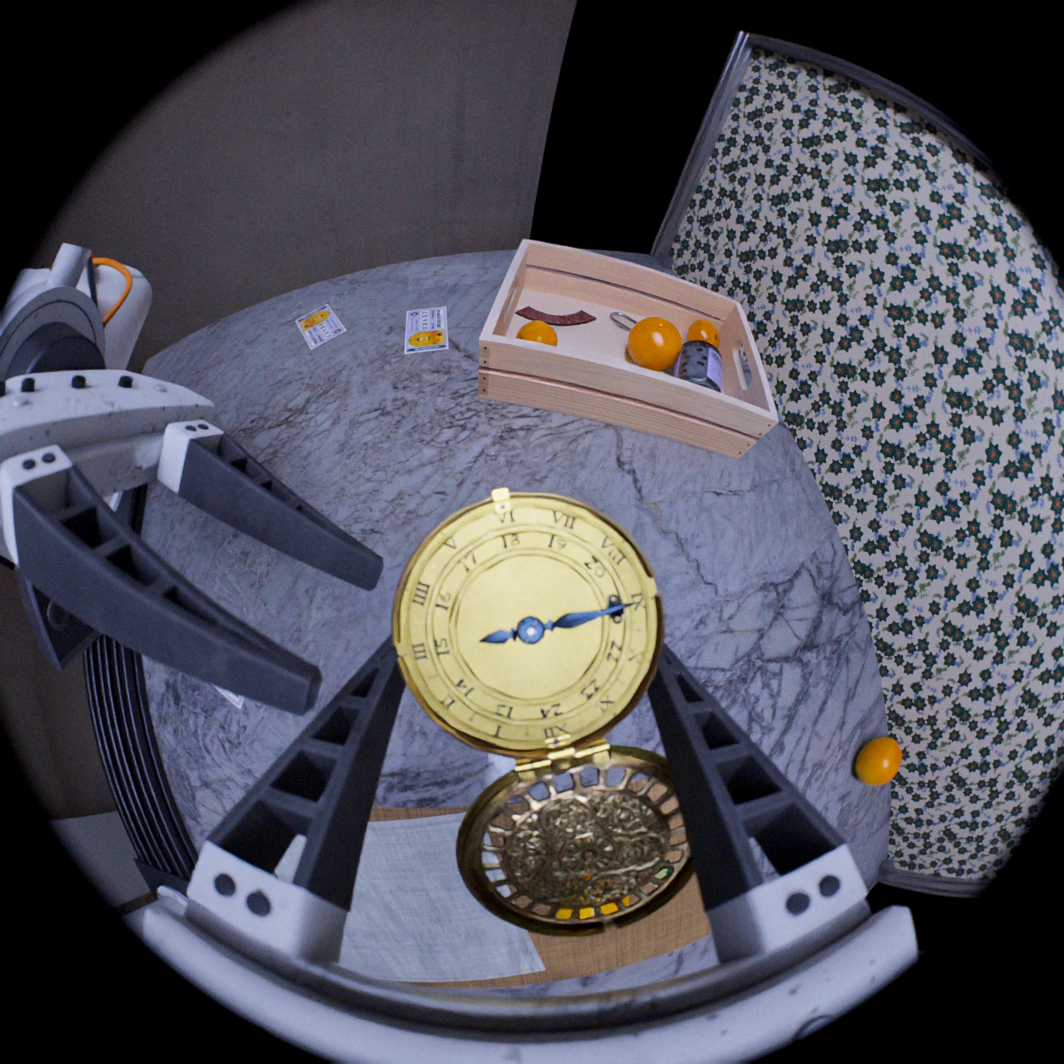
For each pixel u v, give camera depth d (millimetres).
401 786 289
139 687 235
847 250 293
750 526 453
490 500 79
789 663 390
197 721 259
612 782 319
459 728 72
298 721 293
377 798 279
